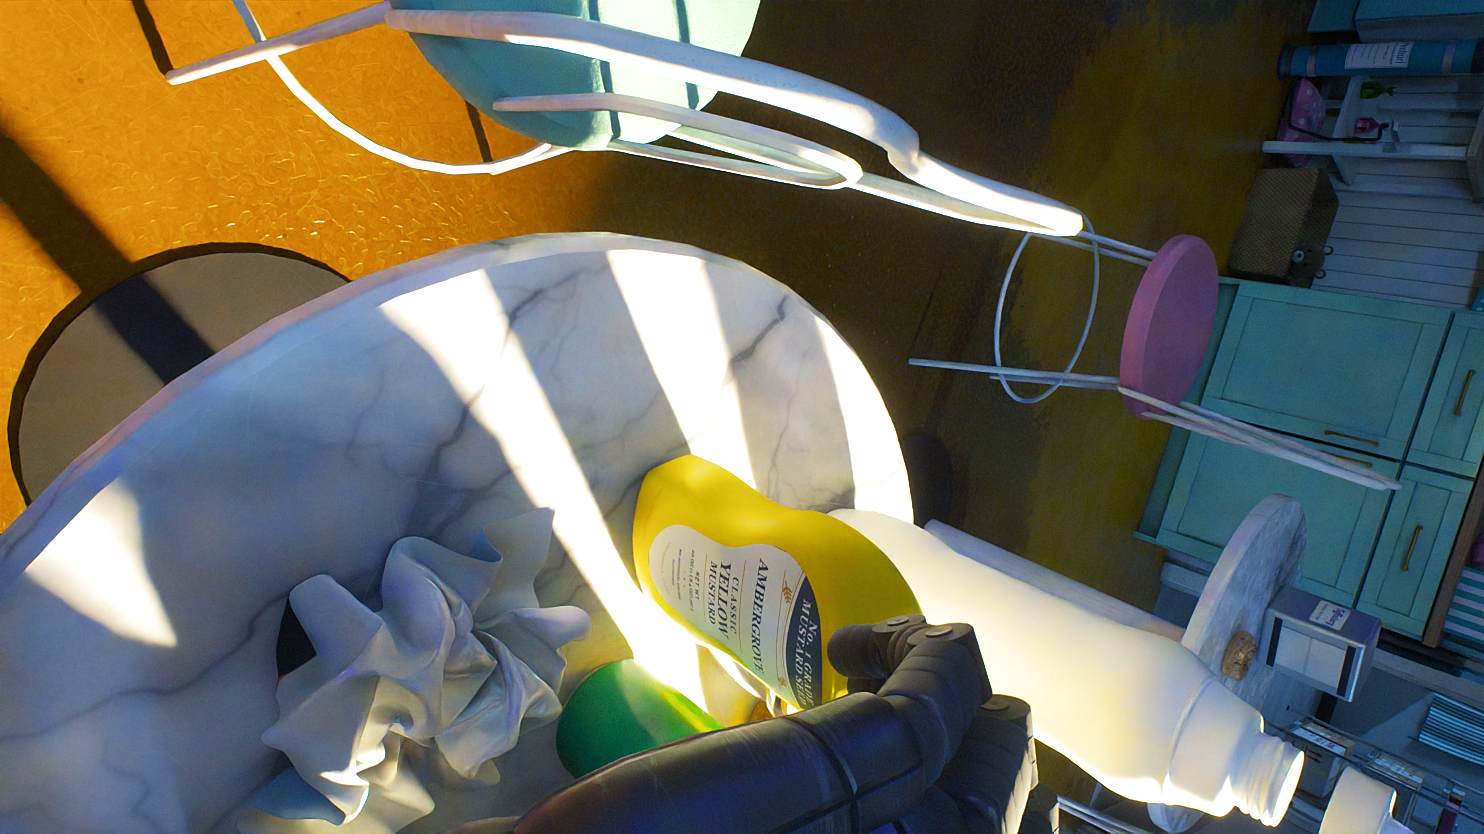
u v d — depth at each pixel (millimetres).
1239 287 3002
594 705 424
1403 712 6658
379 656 317
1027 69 1939
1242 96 2842
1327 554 2683
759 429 498
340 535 343
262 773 344
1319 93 3368
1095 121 2207
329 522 339
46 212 835
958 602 465
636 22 684
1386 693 6750
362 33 989
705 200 1392
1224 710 384
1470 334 2547
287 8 933
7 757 284
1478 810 6176
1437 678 2794
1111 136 2286
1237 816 4028
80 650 291
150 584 301
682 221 1370
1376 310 2713
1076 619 435
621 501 439
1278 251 2997
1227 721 380
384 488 351
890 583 355
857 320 1734
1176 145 2579
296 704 335
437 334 351
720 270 448
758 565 376
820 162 455
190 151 903
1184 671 396
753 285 467
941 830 130
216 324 932
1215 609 1279
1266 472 2841
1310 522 2730
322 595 336
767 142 443
